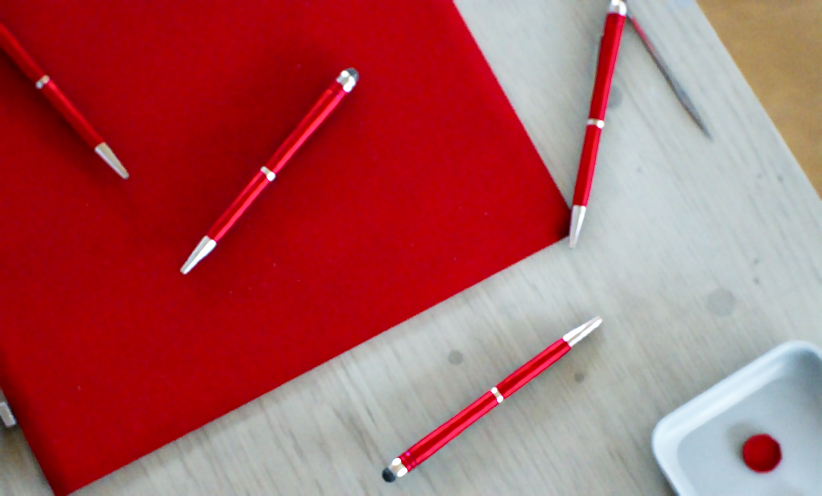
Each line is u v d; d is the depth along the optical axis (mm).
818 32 2000
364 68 1052
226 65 1054
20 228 1039
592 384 1024
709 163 1044
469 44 1054
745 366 1024
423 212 1038
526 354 1027
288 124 1047
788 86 1990
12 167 1045
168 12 1059
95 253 1036
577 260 1035
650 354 1026
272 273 1033
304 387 1025
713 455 1012
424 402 1023
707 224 1038
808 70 1993
